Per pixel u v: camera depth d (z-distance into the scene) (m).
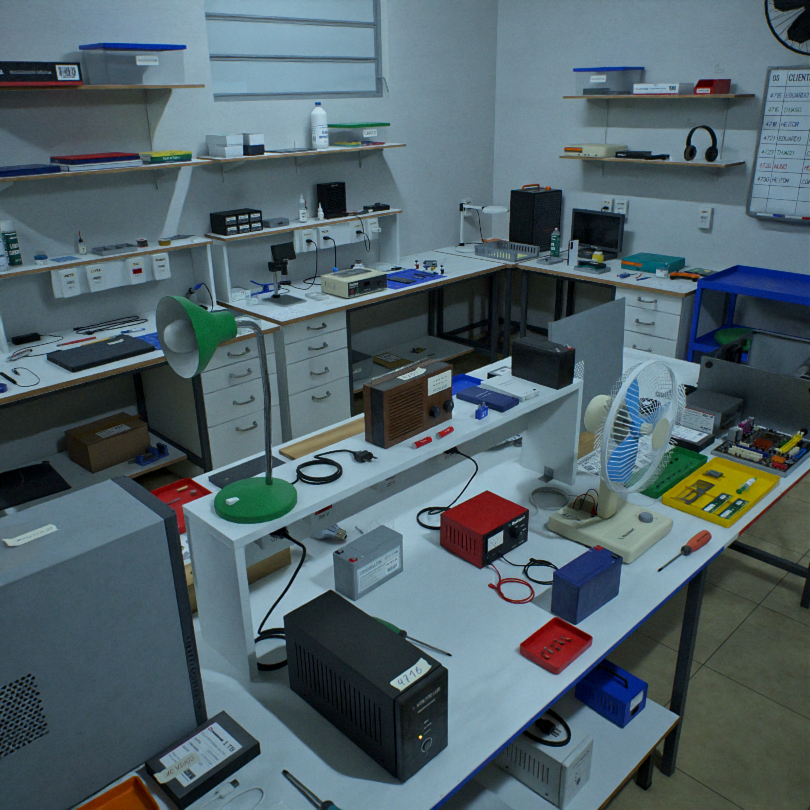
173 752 1.204
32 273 3.199
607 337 2.235
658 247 4.649
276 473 1.489
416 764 1.177
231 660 1.419
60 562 1.016
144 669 1.160
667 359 2.963
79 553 1.034
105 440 3.459
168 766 1.179
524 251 4.969
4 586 0.971
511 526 1.722
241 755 1.198
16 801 1.065
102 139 3.448
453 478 2.089
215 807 1.140
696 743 2.231
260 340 1.290
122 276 3.489
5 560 1.022
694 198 4.405
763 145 4.047
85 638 1.074
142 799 1.152
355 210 4.593
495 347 4.911
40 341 3.389
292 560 1.737
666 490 1.990
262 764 1.211
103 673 1.110
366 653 1.206
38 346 3.321
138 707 1.171
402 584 1.646
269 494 1.360
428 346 5.078
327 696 1.263
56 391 2.928
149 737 1.201
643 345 4.266
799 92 3.855
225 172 3.907
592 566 1.533
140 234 3.690
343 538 1.799
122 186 3.568
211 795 1.159
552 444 2.045
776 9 3.836
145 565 1.112
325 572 1.691
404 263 4.777
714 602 2.837
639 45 4.385
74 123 3.347
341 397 4.061
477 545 1.676
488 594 1.608
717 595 2.875
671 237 4.571
